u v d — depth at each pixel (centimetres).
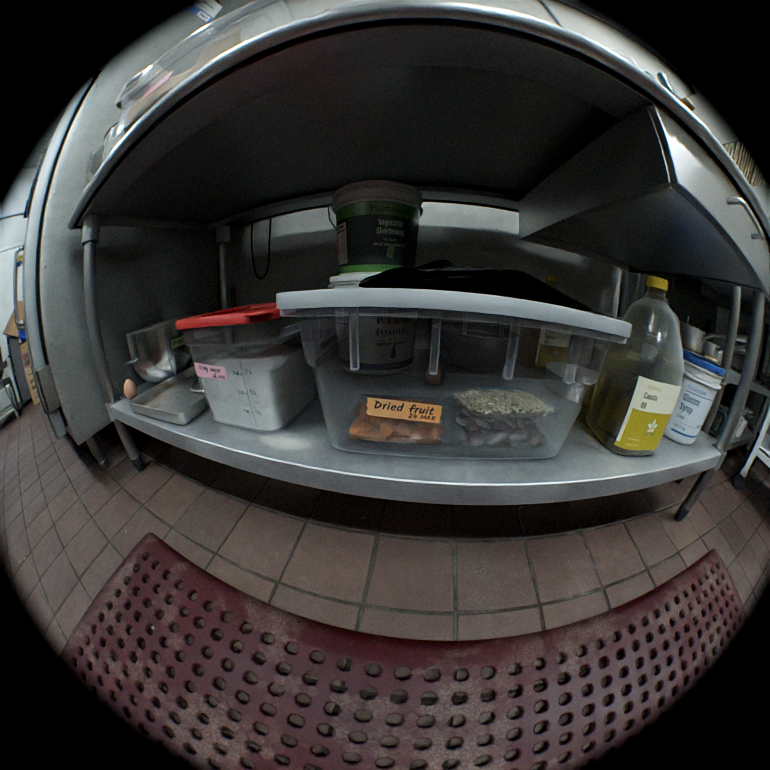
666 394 21.6
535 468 28.4
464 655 20.3
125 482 42.1
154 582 21.4
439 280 23.3
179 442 33.7
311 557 38.4
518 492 26.5
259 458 30.4
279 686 14.0
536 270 79.9
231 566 32.6
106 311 40.2
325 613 28.0
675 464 22.0
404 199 44.3
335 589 32.7
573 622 20.5
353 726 9.3
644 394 23.5
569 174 27.7
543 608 25.4
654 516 33.8
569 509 45.8
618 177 15.9
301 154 39.4
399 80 17.1
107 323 41.5
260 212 69.4
